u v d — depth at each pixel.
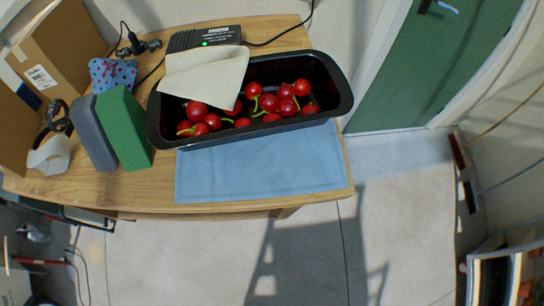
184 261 0.991
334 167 0.324
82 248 0.961
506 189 0.763
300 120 0.284
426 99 0.995
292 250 1.021
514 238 0.553
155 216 0.921
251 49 0.453
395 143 1.291
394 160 1.235
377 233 1.031
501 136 0.851
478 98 0.953
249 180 0.318
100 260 0.942
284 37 0.473
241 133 0.277
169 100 0.344
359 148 1.283
